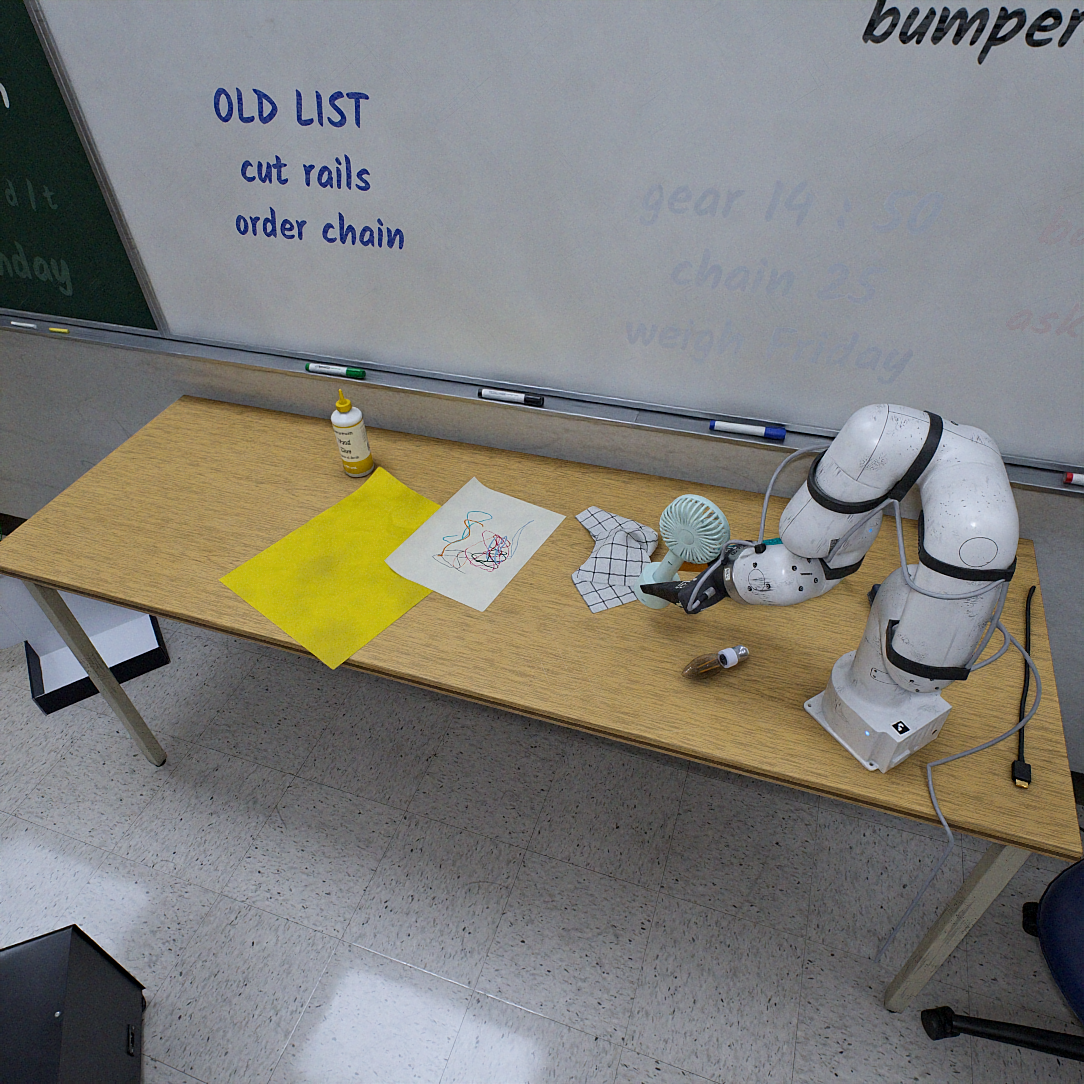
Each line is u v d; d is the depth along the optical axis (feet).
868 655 3.292
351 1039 4.910
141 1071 4.833
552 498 4.964
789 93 3.478
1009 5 3.043
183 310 5.572
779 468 3.207
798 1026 4.852
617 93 3.711
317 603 4.369
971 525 2.359
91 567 4.679
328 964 5.245
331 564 4.598
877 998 4.946
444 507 4.851
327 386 5.652
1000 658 3.877
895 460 2.593
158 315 5.660
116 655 7.354
